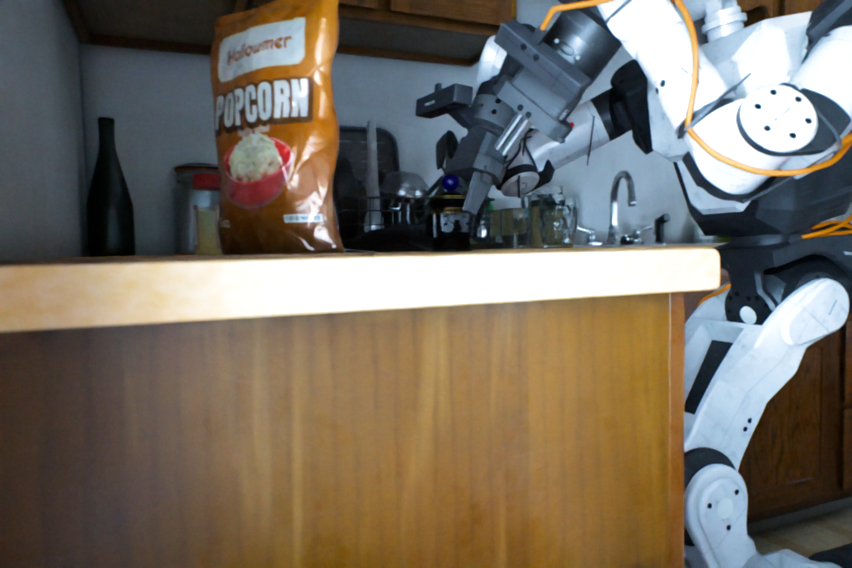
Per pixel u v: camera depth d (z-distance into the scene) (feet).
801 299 3.065
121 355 1.353
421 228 4.401
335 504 1.557
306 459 1.523
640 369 1.918
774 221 3.005
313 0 2.212
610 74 7.697
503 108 3.078
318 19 2.114
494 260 1.627
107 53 4.448
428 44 6.332
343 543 1.570
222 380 1.438
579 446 1.841
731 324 3.196
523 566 1.783
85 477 1.337
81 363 1.324
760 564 3.180
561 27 2.568
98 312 1.274
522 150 3.923
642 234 8.006
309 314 1.509
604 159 7.720
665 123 3.295
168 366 1.391
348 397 1.557
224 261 1.365
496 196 7.153
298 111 2.158
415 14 5.553
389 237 4.323
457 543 1.697
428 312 1.632
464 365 1.680
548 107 2.706
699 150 2.294
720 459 2.961
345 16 5.366
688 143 2.338
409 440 1.627
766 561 3.196
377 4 5.471
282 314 1.419
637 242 7.005
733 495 2.868
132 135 4.534
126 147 4.522
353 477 1.572
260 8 2.365
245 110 2.239
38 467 1.302
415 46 6.386
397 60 6.615
